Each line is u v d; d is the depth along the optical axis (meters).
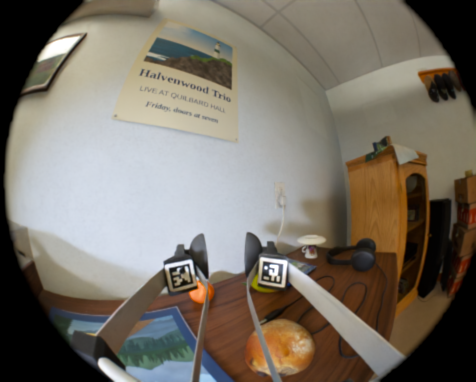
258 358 0.097
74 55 0.146
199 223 0.402
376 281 0.236
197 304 0.255
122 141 0.293
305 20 0.684
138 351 0.085
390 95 0.920
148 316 0.176
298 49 1.006
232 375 0.083
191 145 0.415
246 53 0.648
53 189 0.161
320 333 0.146
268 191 0.595
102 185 0.254
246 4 0.592
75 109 0.199
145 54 0.323
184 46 0.417
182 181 0.387
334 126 1.449
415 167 0.552
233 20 0.640
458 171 0.357
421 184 0.634
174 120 0.385
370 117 1.145
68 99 0.178
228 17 0.615
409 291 0.485
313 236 0.539
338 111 1.444
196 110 0.433
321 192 0.931
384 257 0.337
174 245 0.347
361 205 0.793
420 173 0.555
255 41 0.736
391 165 0.557
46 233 0.126
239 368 0.097
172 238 0.348
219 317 0.217
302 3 0.529
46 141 0.142
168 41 0.373
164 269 0.069
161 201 0.345
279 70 0.841
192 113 0.423
